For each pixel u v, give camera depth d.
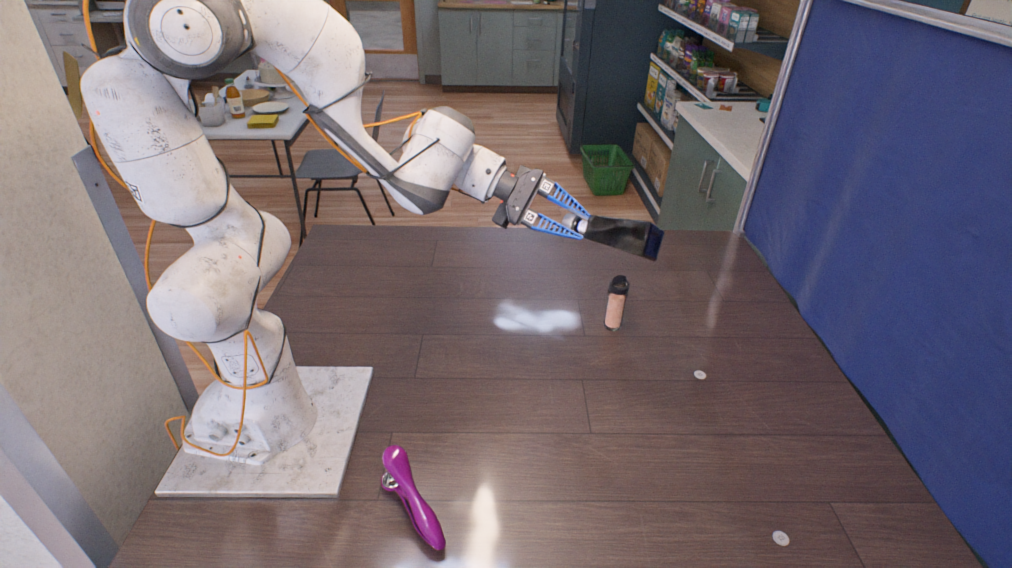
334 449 0.948
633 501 0.895
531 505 0.884
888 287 1.031
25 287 0.771
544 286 1.396
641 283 1.418
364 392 1.060
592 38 3.776
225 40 0.613
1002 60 0.805
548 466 0.947
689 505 0.891
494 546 0.826
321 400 1.040
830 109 1.229
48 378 0.810
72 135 0.864
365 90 5.831
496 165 0.965
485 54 5.561
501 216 1.051
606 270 1.465
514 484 0.916
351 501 0.882
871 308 1.077
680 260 1.516
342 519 0.856
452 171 0.892
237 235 0.781
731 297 1.376
